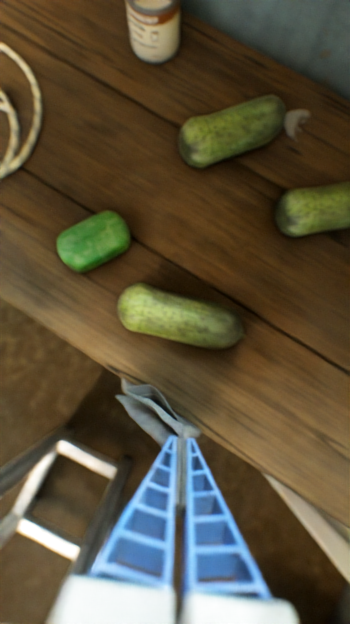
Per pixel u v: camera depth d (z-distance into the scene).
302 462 0.310
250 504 1.072
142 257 0.343
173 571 1.031
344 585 1.036
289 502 0.715
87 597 0.065
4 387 1.120
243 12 0.385
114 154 0.364
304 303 0.338
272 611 0.067
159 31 0.347
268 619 0.065
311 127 0.377
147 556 0.081
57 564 1.026
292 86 0.387
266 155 0.369
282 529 1.061
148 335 0.329
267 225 0.353
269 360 0.327
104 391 1.126
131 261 0.342
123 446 1.095
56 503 1.058
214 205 0.356
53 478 1.072
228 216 0.354
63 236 0.316
